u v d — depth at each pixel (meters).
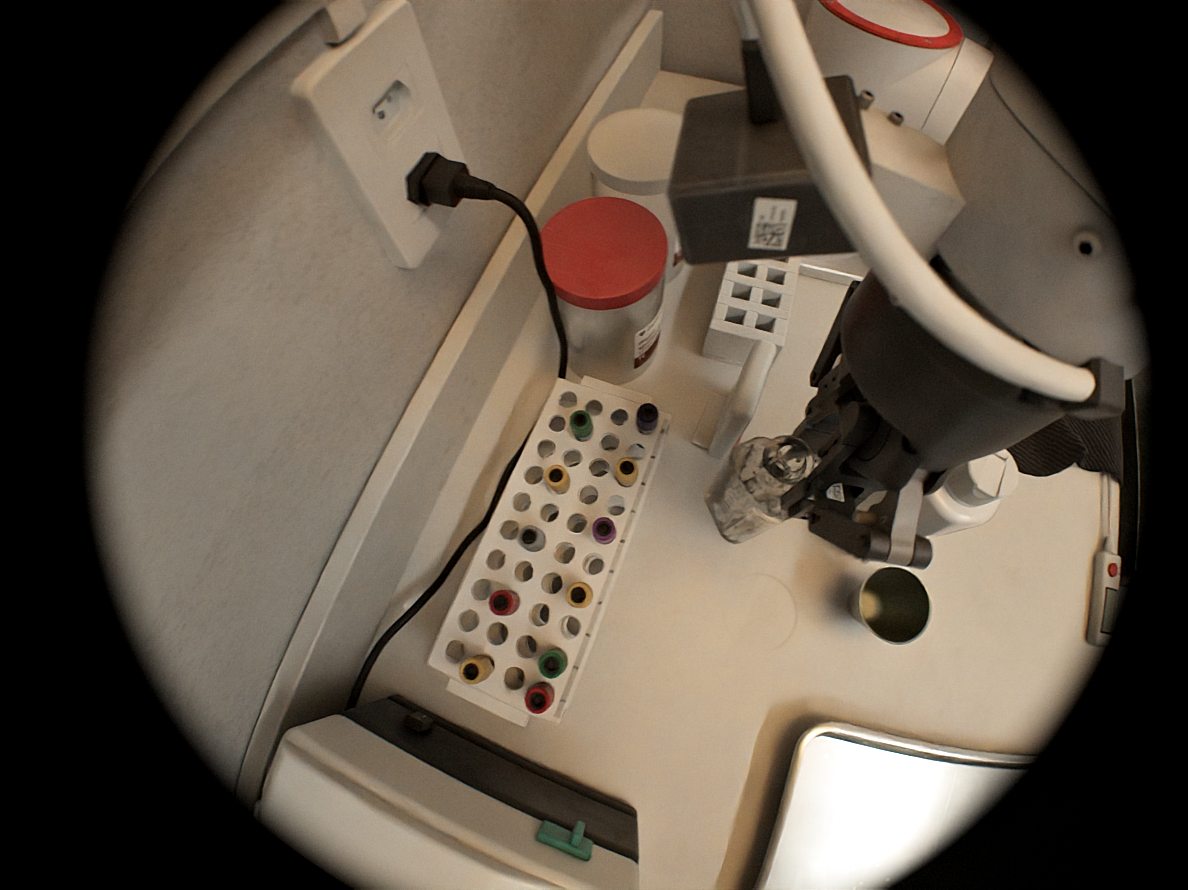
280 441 0.238
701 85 0.592
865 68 0.295
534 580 0.313
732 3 0.083
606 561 0.316
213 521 0.207
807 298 0.459
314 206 0.212
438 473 0.379
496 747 0.312
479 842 0.194
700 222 0.104
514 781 0.270
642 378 0.431
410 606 0.362
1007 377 0.081
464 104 0.291
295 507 0.262
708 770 0.314
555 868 0.193
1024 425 0.118
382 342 0.296
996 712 0.316
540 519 0.328
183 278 0.161
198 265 0.166
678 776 0.314
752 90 0.094
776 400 0.419
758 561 0.369
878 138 0.094
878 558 0.157
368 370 0.292
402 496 0.336
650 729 0.326
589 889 0.186
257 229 0.187
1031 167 0.076
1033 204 0.078
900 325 0.124
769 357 0.324
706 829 0.299
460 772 0.254
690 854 0.293
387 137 0.229
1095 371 0.086
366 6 0.190
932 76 0.283
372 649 0.318
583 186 0.486
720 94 0.113
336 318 0.251
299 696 0.274
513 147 0.369
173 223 0.149
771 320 0.399
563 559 0.369
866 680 0.333
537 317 0.459
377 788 0.202
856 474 0.199
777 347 0.386
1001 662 0.330
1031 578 0.353
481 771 0.266
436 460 0.370
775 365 0.433
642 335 0.361
